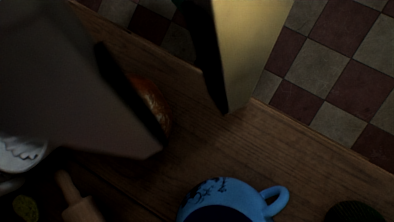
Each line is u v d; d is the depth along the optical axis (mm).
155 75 281
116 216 314
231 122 266
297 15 963
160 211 298
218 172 276
